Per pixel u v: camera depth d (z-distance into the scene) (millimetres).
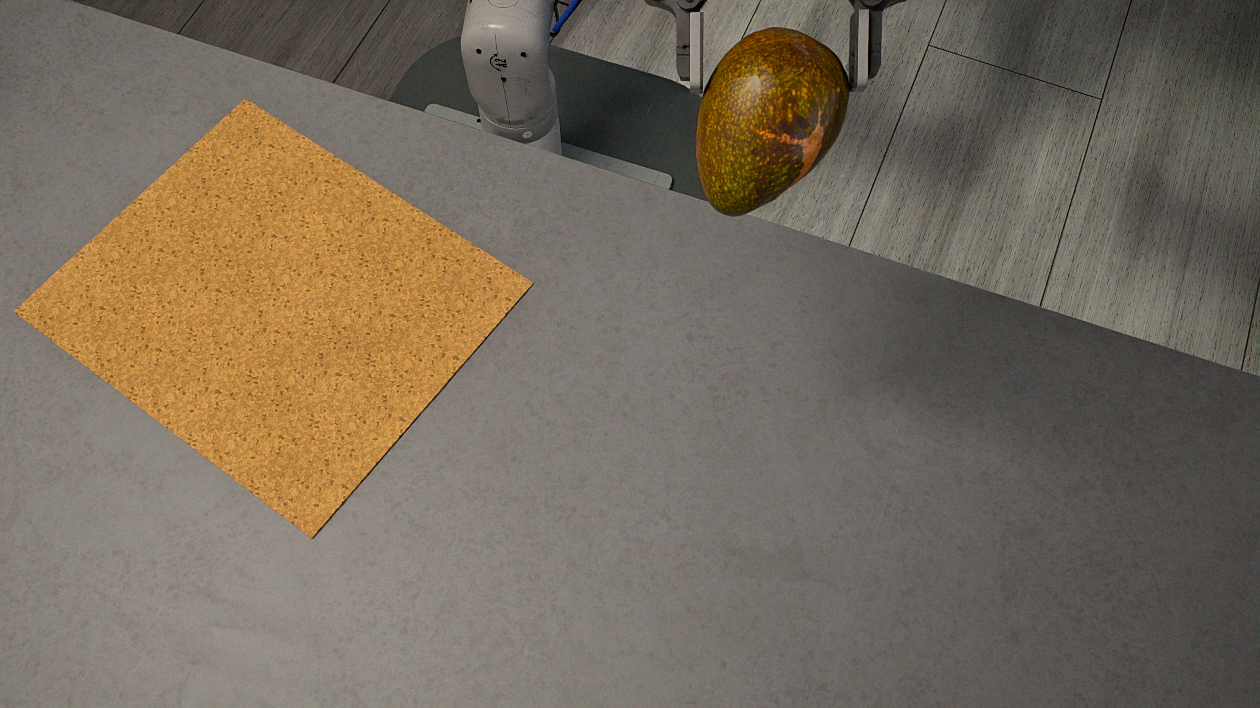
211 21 1970
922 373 857
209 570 789
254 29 1962
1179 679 757
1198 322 1710
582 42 1950
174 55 992
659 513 808
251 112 962
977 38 1956
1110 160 1842
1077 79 1916
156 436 833
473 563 791
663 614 776
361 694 752
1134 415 842
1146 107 1890
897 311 880
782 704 749
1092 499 813
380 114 964
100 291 884
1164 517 807
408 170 938
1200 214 1796
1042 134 1865
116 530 801
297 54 1938
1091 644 767
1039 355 864
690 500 812
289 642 767
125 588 783
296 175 933
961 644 767
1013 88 1907
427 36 1956
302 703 749
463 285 887
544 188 931
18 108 966
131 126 958
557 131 1337
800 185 1820
